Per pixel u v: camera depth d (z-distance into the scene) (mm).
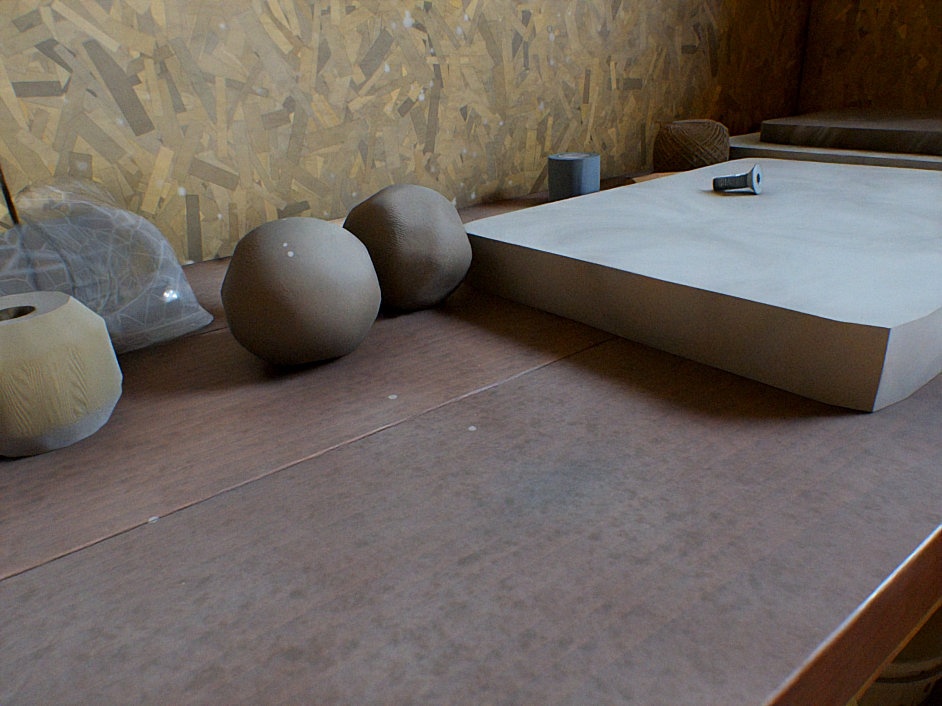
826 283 318
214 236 580
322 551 221
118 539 233
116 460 281
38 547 231
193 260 575
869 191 504
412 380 337
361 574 210
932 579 226
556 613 191
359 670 177
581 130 803
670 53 856
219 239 583
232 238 590
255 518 239
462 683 171
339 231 346
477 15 671
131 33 499
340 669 177
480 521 231
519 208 709
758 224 430
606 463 259
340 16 589
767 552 209
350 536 227
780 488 239
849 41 978
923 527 216
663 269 354
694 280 335
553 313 412
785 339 297
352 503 245
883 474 243
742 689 165
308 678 175
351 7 592
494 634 185
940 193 485
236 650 185
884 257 351
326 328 329
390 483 255
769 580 198
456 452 273
